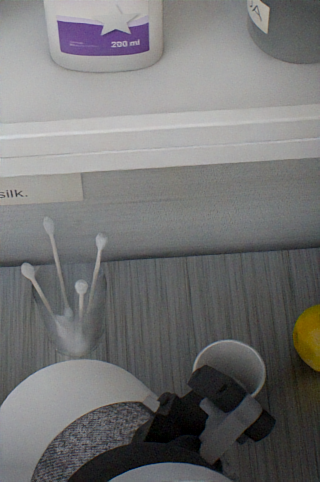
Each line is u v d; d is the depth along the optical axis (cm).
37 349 102.1
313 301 102.6
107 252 108.2
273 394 97.2
